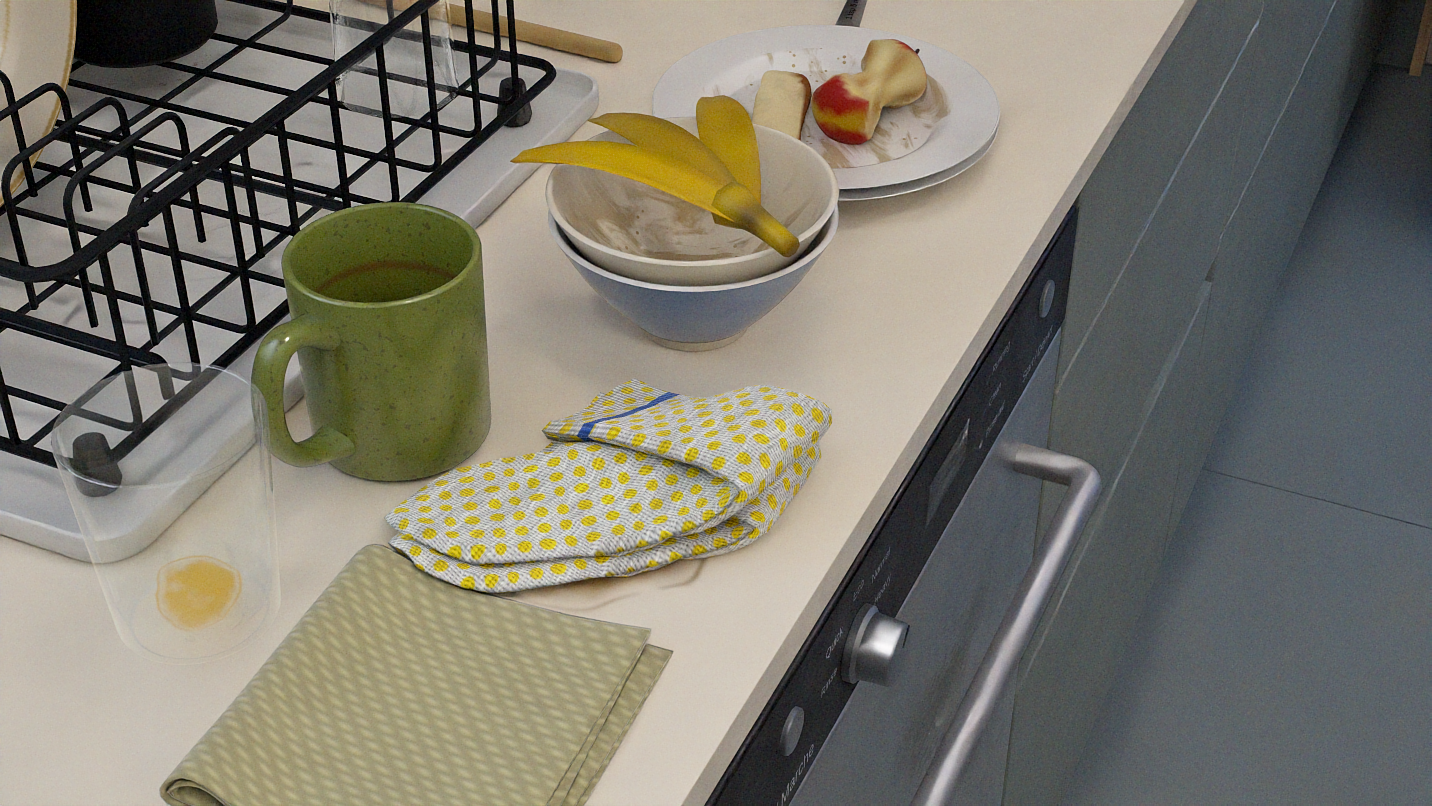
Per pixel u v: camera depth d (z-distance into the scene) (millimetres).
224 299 955
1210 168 1625
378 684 738
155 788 704
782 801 871
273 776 695
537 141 1082
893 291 966
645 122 923
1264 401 2442
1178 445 1912
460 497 812
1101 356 1361
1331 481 2314
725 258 942
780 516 826
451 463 846
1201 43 1416
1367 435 2386
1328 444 2372
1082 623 1609
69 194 846
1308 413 2422
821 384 903
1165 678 2050
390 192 1038
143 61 1082
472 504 808
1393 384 2471
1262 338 2554
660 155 888
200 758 690
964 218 1022
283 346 778
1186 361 1804
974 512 1098
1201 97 1482
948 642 1123
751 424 805
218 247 993
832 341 931
